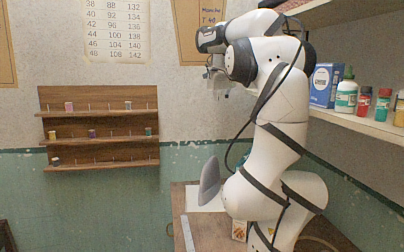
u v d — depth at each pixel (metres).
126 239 1.350
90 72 1.114
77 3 1.040
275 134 0.480
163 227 1.372
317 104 0.722
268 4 0.989
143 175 1.277
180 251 0.829
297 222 0.539
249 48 0.516
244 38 0.536
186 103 1.225
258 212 0.513
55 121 1.126
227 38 0.712
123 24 1.088
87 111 1.114
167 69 1.169
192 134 1.269
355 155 0.858
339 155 0.936
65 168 1.128
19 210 1.209
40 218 1.237
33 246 1.267
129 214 1.317
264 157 0.507
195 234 0.913
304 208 0.529
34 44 1.049
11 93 1.079
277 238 0.556
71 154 1.175
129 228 1.337
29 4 1.011
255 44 0.525
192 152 1.293
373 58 0.774
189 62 1.176
